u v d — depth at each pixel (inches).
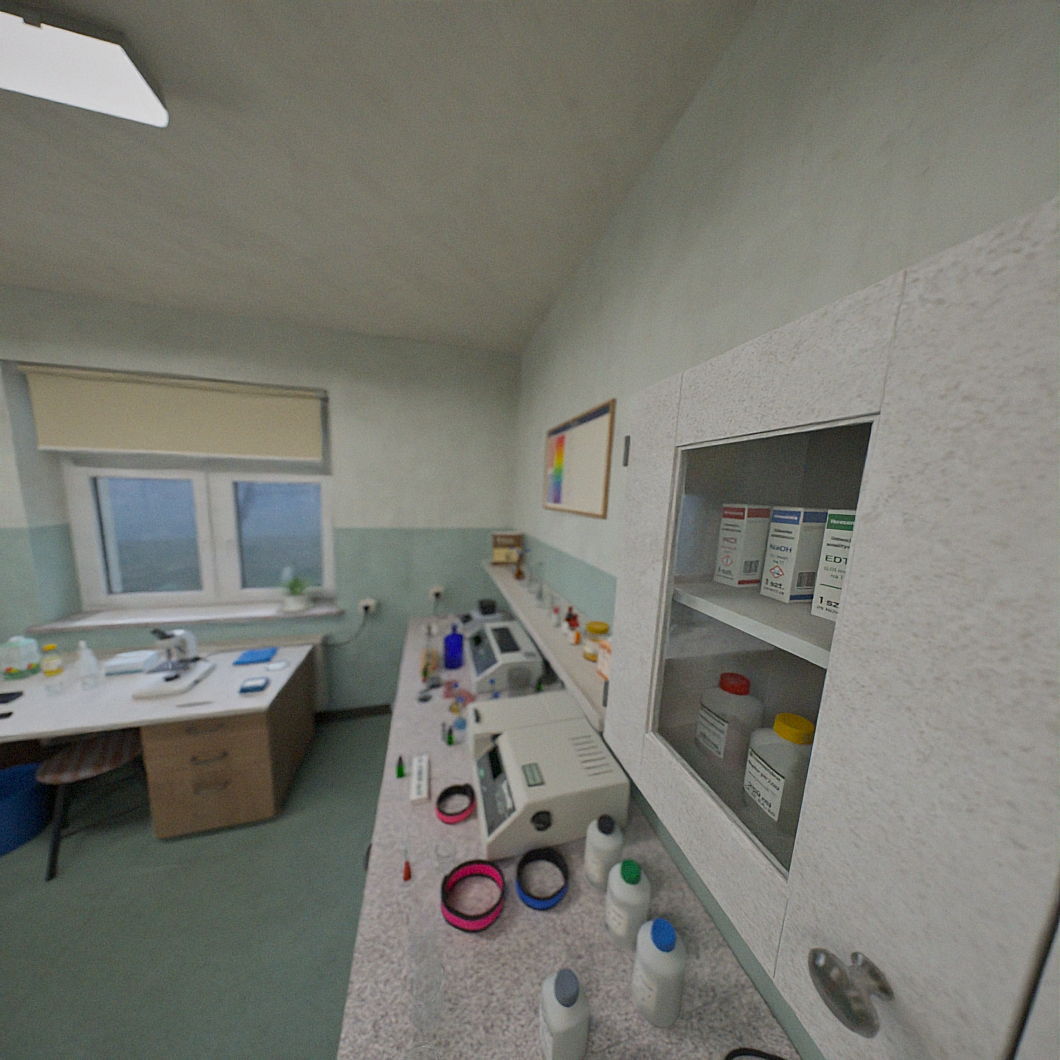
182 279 60.20
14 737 50.25
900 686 7.71
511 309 66.96
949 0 15.40
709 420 13.05
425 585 91.96
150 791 56.86
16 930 47.29
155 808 57.43
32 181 41.10
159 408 73.33
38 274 59.97
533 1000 23.28
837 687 8.90
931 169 15.93
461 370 86.08
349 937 47.58
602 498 45.80
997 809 6.39
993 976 6.42
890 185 17.36
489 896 29.16
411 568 90.34
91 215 46.15
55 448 69.95
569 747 38.64
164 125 31.41
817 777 9.35
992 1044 6.43
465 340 81.52
